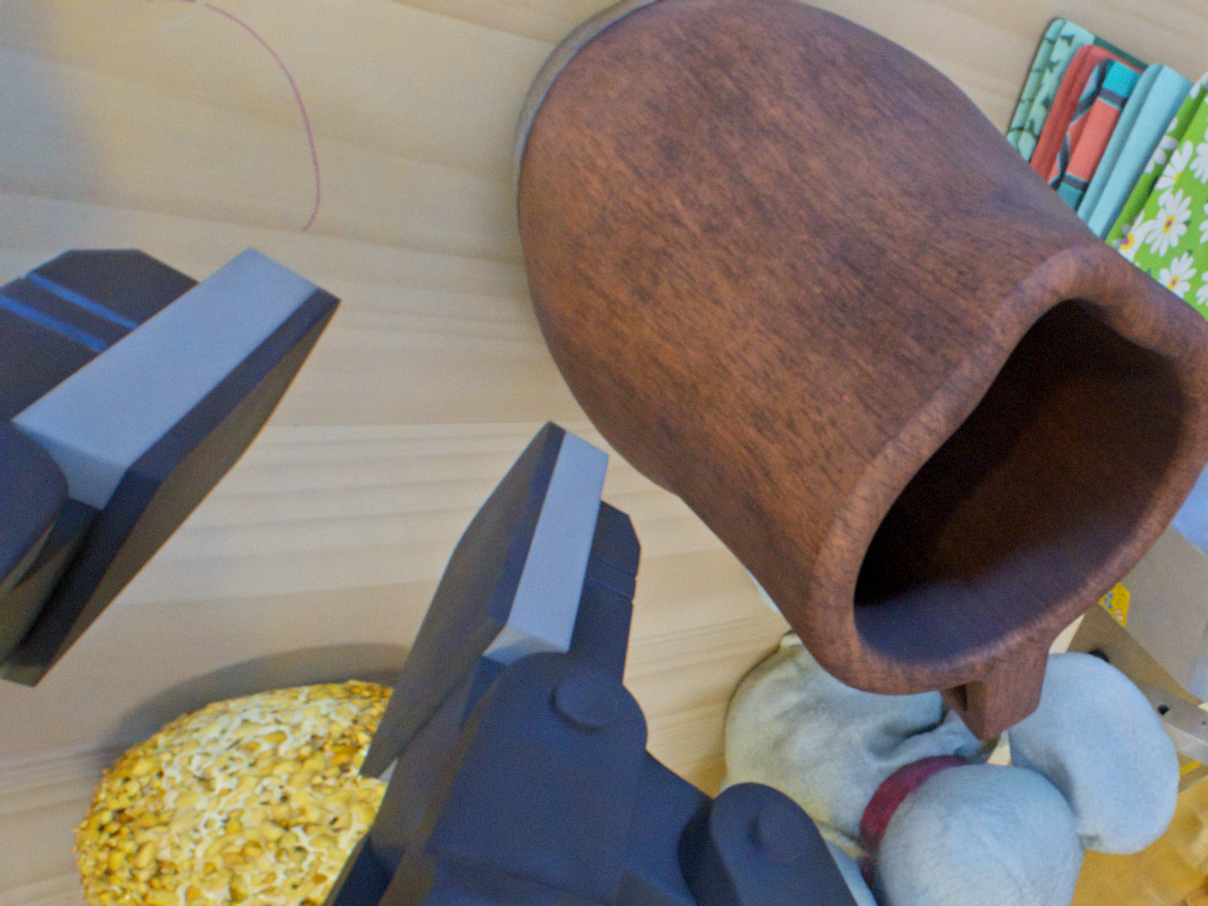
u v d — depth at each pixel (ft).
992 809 1.170
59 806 0.912
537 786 0.197
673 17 0.613
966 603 0.741
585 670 0.231
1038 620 0.728
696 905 0.228
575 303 0.603
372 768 0.247
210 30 0.612
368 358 0.794
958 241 0.460
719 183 0.531
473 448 0.905
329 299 0.261
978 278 0.437
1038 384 0.785
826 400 0.473
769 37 0.579
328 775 0.843
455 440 0.889
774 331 0.500
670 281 0.541
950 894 1.133
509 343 0.856
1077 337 0.710
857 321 0.475
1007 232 0.450
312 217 0.706
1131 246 0.953
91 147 0.617
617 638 0.274
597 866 0.194
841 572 0.492
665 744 1.420
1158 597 6.319
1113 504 0.727
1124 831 1.258
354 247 0.734
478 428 0.894
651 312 0.553
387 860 0.221
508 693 0.208
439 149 0.723
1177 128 0.911
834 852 1.167
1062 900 1.214
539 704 0.212
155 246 0.667
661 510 1.100
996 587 0.753
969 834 1.145
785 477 0.493
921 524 0.813
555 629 0.238
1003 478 0.809
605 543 0.302
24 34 0.568
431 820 0.179
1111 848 1.254
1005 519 0.791
